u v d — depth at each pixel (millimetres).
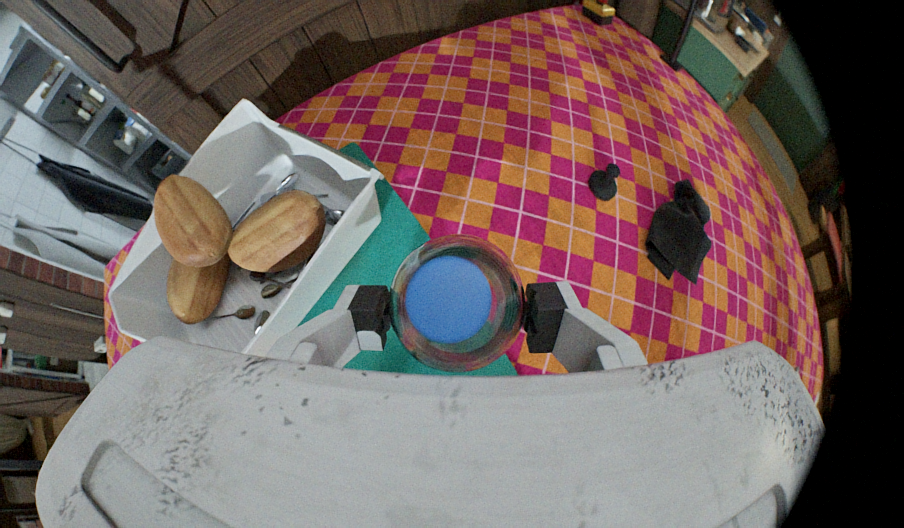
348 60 585
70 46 249
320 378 56
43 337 936
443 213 381
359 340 96
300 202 337
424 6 491
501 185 363
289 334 83
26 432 2618
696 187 232
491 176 371
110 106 1162
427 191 398
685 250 223
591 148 325
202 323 462
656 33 426
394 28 534
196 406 52
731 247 181
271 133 418
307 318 399
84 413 50
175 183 337
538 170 349
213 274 410
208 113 564
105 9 238
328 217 420
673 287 232
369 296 95
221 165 408
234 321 437
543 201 336
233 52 449
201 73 457
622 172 298
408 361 339
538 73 390
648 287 251
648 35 452
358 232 358
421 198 398
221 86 521
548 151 350
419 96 454
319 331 83
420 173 409
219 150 391
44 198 917
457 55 459
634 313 252
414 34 562
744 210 166
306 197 342
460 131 408
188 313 379
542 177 345
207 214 335
